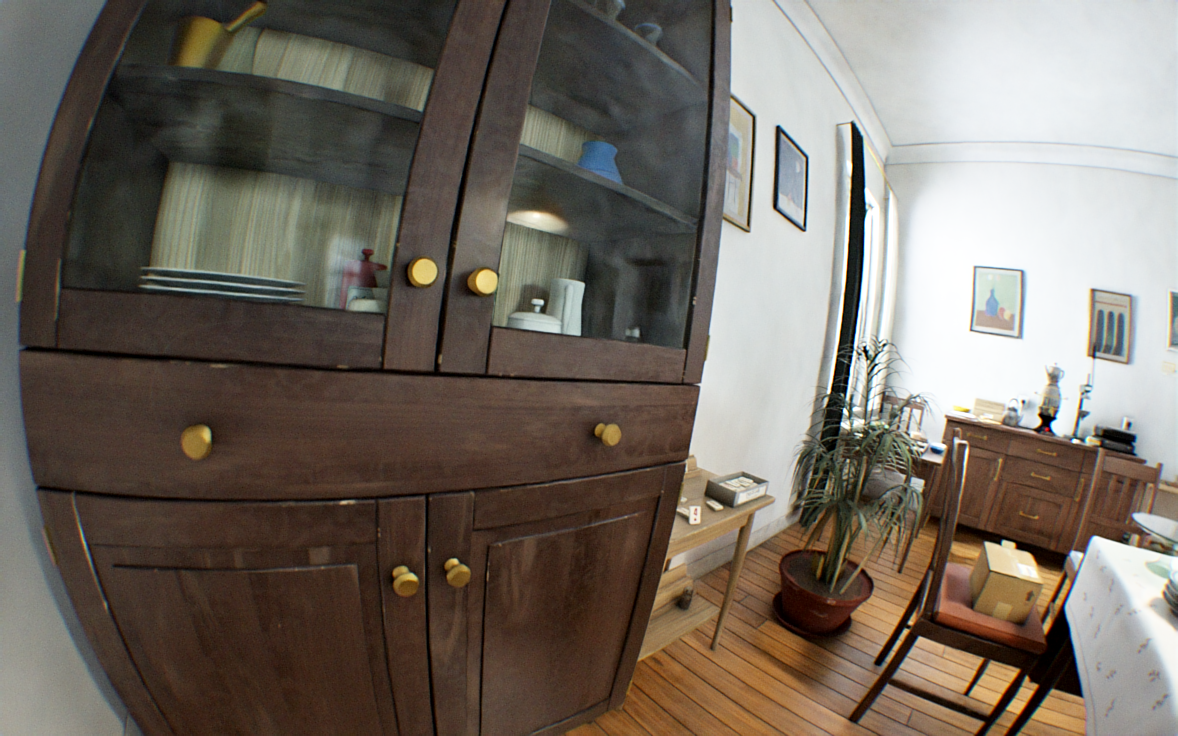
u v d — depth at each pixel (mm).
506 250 892
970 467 1932
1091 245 1370
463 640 517
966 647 582
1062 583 783
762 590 1564
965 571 836
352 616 414
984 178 2070
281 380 346
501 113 439
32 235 146
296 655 367
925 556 1778
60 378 189
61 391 191
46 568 240
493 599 542
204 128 355
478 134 428
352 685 415
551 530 594
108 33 139
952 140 2157
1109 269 1257
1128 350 1141
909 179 2623
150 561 261
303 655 373
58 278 178
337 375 382
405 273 410
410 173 394
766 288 1612
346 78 609
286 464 357
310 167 555
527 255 926
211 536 306
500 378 502
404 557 450
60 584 267
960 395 2323
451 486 479
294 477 363
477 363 477
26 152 171
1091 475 1179
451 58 386
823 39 1725
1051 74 954
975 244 2206
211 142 403
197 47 259
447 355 453
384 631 444
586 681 713
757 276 1555
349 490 402
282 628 357
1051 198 1608
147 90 227
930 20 1205
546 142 902
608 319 952
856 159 1933
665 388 687
